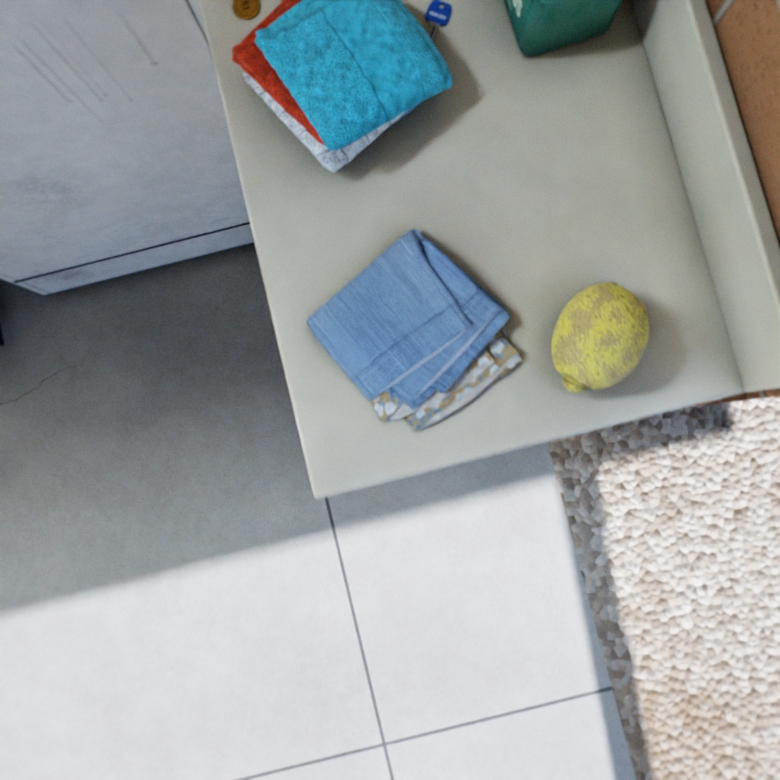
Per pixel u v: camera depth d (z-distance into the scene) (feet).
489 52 1.865
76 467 4.766
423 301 1.746
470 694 4.573
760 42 1.439
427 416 1.766
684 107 1.718
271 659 4.624
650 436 4.686
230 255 4.865
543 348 1.794
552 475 4.680
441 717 4.565
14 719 4.632
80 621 4.676
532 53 1.831
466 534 4.661
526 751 4.533
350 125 1.666
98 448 4.773
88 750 4.603
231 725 4.594
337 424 1.791
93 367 4.822
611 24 1.863
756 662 4.545
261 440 4.749
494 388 1.788
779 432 4.667
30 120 2.686
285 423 4.755
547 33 1.751
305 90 1.660
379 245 1.828
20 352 4.844
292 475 4.724
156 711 4.614
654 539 4.628
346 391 1.797
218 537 4.701
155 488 4.740
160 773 4.579
